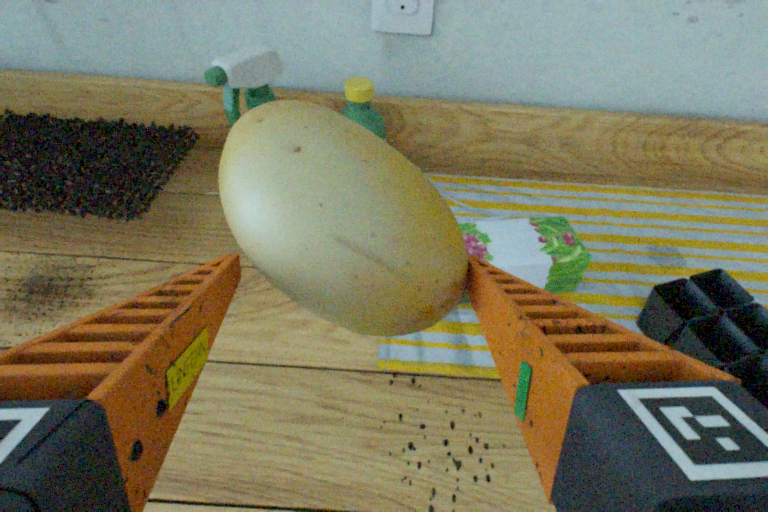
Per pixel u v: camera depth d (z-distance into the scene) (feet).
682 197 1.943
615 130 1.854
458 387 1.279
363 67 1.811
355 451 1.142
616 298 1.535
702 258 1.689
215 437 1.147
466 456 1.149
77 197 1.440
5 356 0.259
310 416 1.198
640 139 1.880
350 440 1.161
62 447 0.197
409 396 1.252
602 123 1.833
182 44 1.772
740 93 1.827
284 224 0.402
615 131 1.857
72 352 0.270
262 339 1.352
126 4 1.670
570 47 1.720
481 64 1.782
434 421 1.207
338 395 1.243
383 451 1.146
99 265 1.511
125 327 0.302
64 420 0.208
